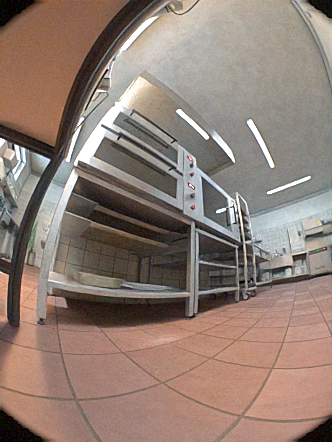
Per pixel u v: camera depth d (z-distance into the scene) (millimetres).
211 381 192
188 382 197
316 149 2175
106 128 756
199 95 1858
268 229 4834
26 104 240
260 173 3410
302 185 3484
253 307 1049
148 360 302
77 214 825
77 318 540
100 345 341
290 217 4264
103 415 61
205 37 904
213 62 1279
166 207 955
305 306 627
